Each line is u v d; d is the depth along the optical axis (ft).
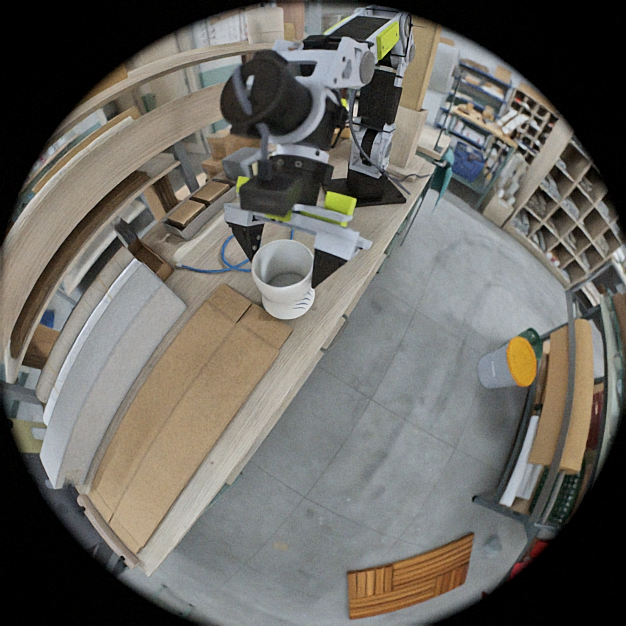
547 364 2.755
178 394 0.987
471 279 4.318
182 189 2.702
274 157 0.599
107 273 1.081
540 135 5.099
